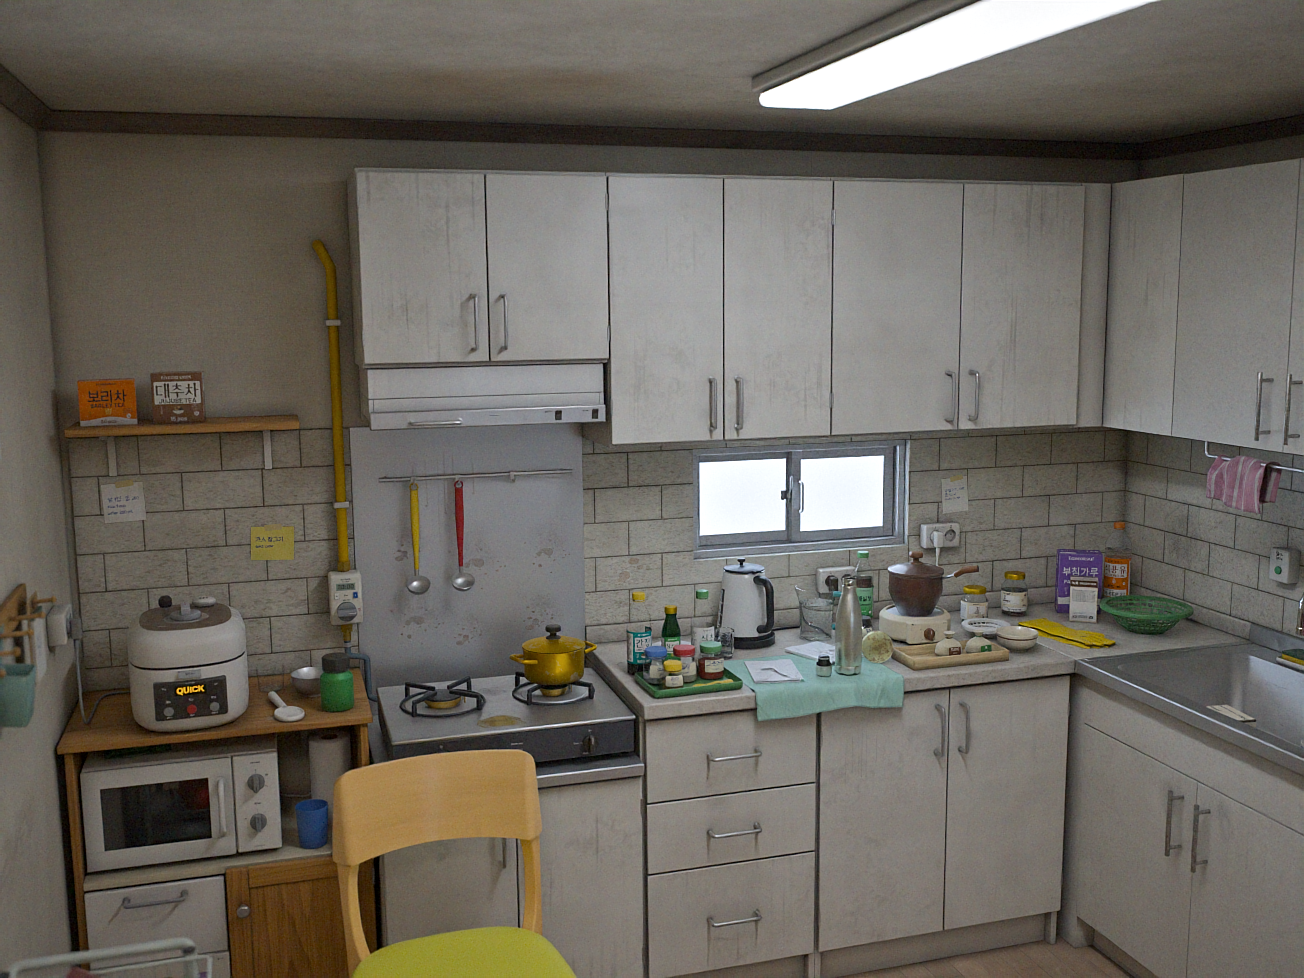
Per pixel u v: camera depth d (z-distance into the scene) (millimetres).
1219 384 3262
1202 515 3794
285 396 3333
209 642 2936
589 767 3099
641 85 2798
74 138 3105
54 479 3074
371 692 3470
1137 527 4084
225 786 3032
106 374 3198
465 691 3335
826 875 3337
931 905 3446
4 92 2605
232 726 2998
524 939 2729
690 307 3286
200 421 3139
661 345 3277
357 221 3035
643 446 3321
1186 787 3101
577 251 3180
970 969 3479
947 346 3519
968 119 3379
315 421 3364
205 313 3248
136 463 3240
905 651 3485
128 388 3092
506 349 3129
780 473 3883
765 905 3296
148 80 2667
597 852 3137
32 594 2555
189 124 3159
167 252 3202
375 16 2093
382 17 2101
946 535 3932
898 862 3397
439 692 3249
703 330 3305
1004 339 3569
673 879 3208
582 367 3249
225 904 3024
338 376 3311
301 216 3285
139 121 3123
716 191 3265
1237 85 2856
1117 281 3632
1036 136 3750
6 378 2569
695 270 3277
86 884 2937
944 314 3503
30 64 2473
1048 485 4046
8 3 1970
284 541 3373
